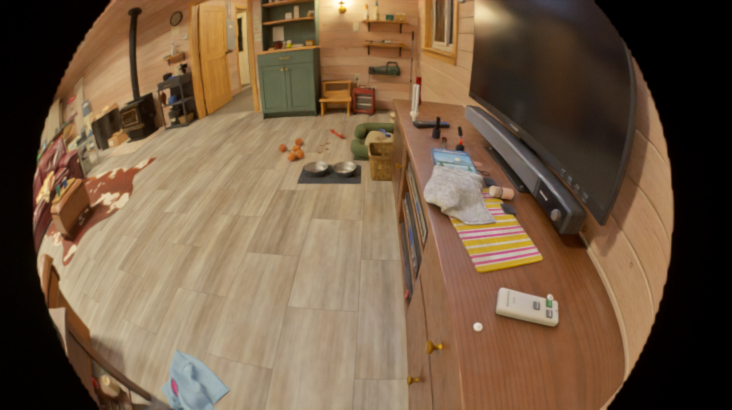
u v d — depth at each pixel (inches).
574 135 16.86
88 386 8.02
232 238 56.52
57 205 41.38
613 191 12.13
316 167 81.09
